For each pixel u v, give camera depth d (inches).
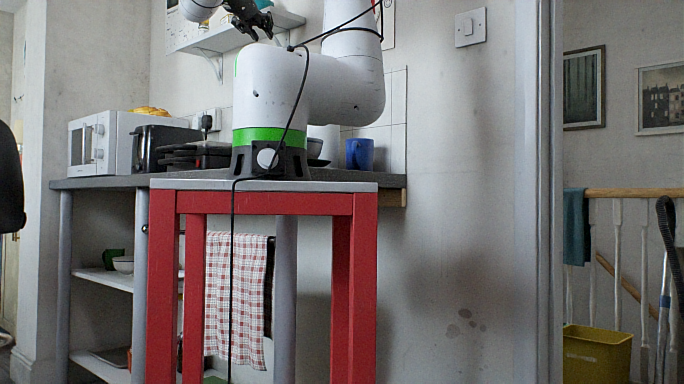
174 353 31.48
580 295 139.60
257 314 50.02
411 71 57.65
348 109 39.64
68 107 92.75
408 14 58.19
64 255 89.30
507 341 48.79
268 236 49.83
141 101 101.98
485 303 50.50
